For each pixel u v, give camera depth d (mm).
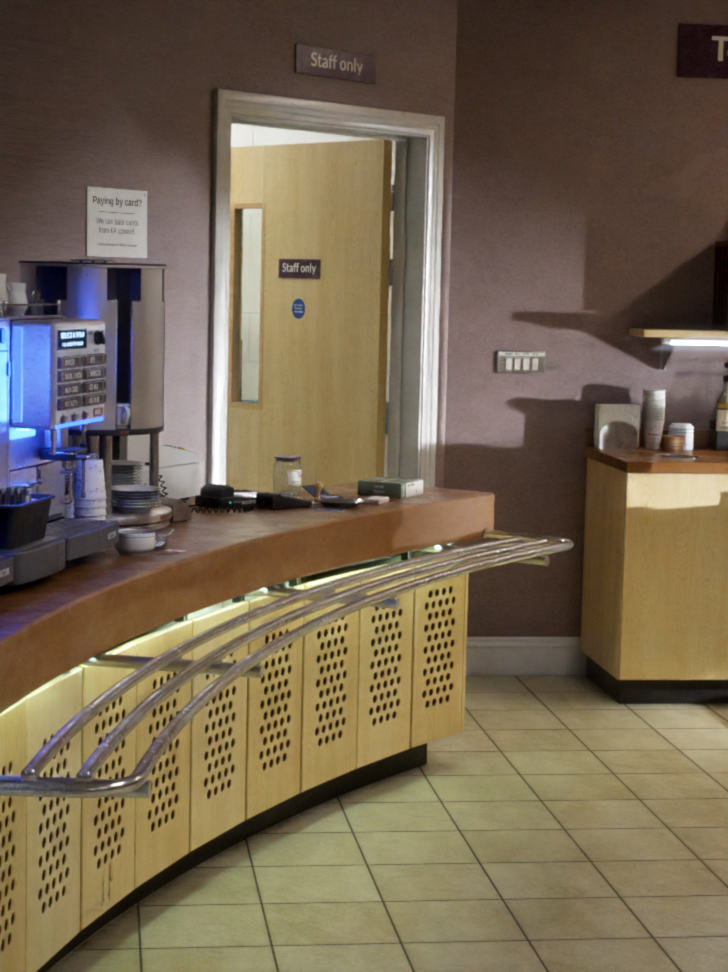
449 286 7387
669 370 7534
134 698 4420
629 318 7491
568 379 7485
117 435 4850
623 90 7393
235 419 8015
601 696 7220
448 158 7316
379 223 7320
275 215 7760
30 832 3872
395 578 5034
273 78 6577
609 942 4526
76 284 4787
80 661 3927
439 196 7264
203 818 4837
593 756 6302
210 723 4841
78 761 4125
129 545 4509
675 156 7446
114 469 5080
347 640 5527
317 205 7572
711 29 7406
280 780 5237
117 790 2933
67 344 4212
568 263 7437
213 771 4874
